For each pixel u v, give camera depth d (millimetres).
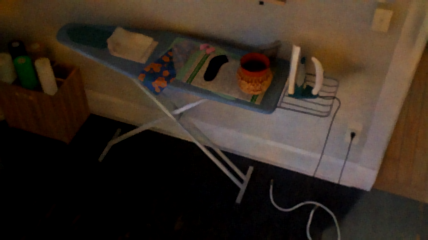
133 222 3113
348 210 3182
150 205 3190
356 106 2873
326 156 3212
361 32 2550
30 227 3092
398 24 2458
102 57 2724
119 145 3493
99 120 3636
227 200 3217
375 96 2784
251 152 3409
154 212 3158
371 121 2911
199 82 2605
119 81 3396
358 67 2693
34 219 3126
